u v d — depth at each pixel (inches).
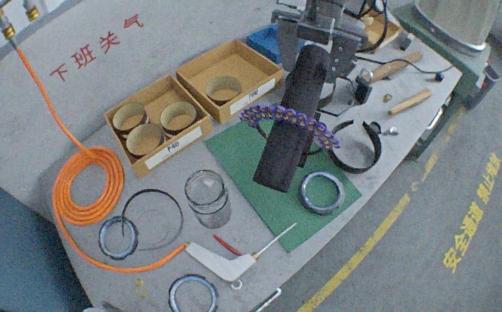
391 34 35.89
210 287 18.92
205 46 30.84
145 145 25.60
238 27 32.00
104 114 24.94
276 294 22.08
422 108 28.28
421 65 32.56
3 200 18.70
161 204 22.76
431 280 47.87
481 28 33.51
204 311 18.39
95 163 24.84
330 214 22.03
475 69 36.84
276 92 28.97
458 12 34.42
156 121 27.04
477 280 45.92
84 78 22.33
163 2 22.63
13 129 18.88
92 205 22.17
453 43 38.57
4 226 16.65
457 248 50.89
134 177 24.05
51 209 22.20
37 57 16.86
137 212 22.36
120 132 24.58
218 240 20.57
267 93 28.64
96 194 23.15
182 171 24.34
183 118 27.14
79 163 24.43
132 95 26.07
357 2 22.62
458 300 44.33
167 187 23.56
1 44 13.45
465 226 53.44
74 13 16.92
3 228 16.31
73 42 18.83
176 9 24.28
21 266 16.00
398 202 57.76
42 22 15.06
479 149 65.15
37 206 26.84
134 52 24.67
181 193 23.28
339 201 22.06
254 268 20.12
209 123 25.16
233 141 25.65
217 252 20.76
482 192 57.83
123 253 20.04
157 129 24.89
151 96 27.87
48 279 19.24
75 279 24.95
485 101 76.44
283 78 30.08
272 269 20.06
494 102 76.70
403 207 57.08
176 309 17.97
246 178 23.76
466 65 37.30
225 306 18.62
